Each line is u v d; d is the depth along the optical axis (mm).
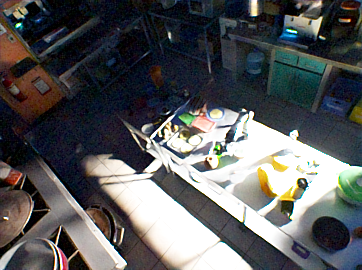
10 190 2581
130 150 3580
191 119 2398
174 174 3096
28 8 7707
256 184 1920
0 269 1851
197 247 2577
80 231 2087
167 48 4943
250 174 1981
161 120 2598
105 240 2130
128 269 2608
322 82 2806
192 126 2423
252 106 3534
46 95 4311
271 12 3233
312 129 3086
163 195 3026
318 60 2611
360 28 2651
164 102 2658
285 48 2787
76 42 4141
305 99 3127
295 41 2735
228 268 2396
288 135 3115
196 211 2809
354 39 2612
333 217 1574
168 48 4934
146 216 2915
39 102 4280
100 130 3980
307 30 2680
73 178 3519
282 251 2188
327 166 1873
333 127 3034
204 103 2463
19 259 1956
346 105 2876
